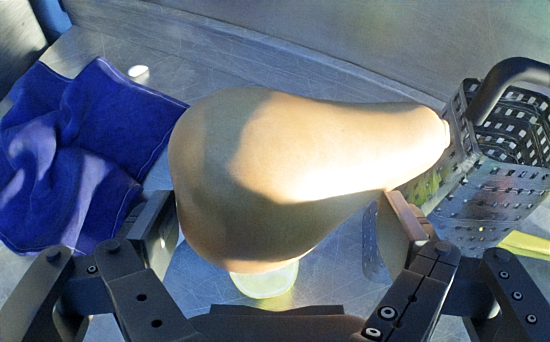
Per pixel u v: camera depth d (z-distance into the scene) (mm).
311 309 83
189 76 449
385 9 307
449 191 199
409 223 116
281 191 110
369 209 346
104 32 486
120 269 90
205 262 336
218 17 402
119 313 72
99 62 408
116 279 79
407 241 109
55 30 571
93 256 102
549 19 229
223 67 445
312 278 333
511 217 212
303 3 341
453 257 96
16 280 307
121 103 420
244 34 390
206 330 74
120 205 341
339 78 380
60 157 355
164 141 395
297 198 113
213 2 385
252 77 438
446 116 207
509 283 83
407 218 119
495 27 265
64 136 374
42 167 333
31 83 394
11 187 329
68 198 349
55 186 359
